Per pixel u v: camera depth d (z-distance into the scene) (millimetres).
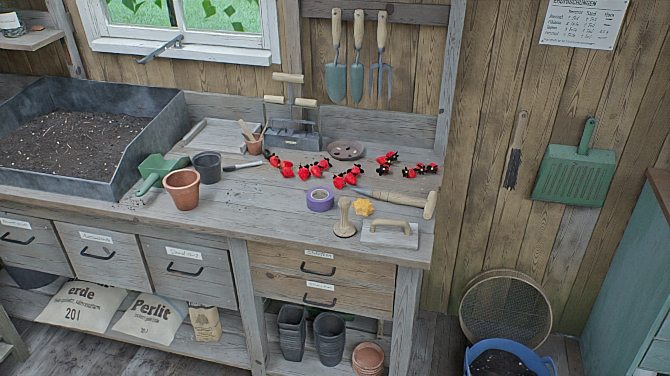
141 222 1594
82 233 1705
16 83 2147
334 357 1859
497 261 2067
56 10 1847
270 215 1519
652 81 1526
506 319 2115
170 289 1760
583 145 1647
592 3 1446
